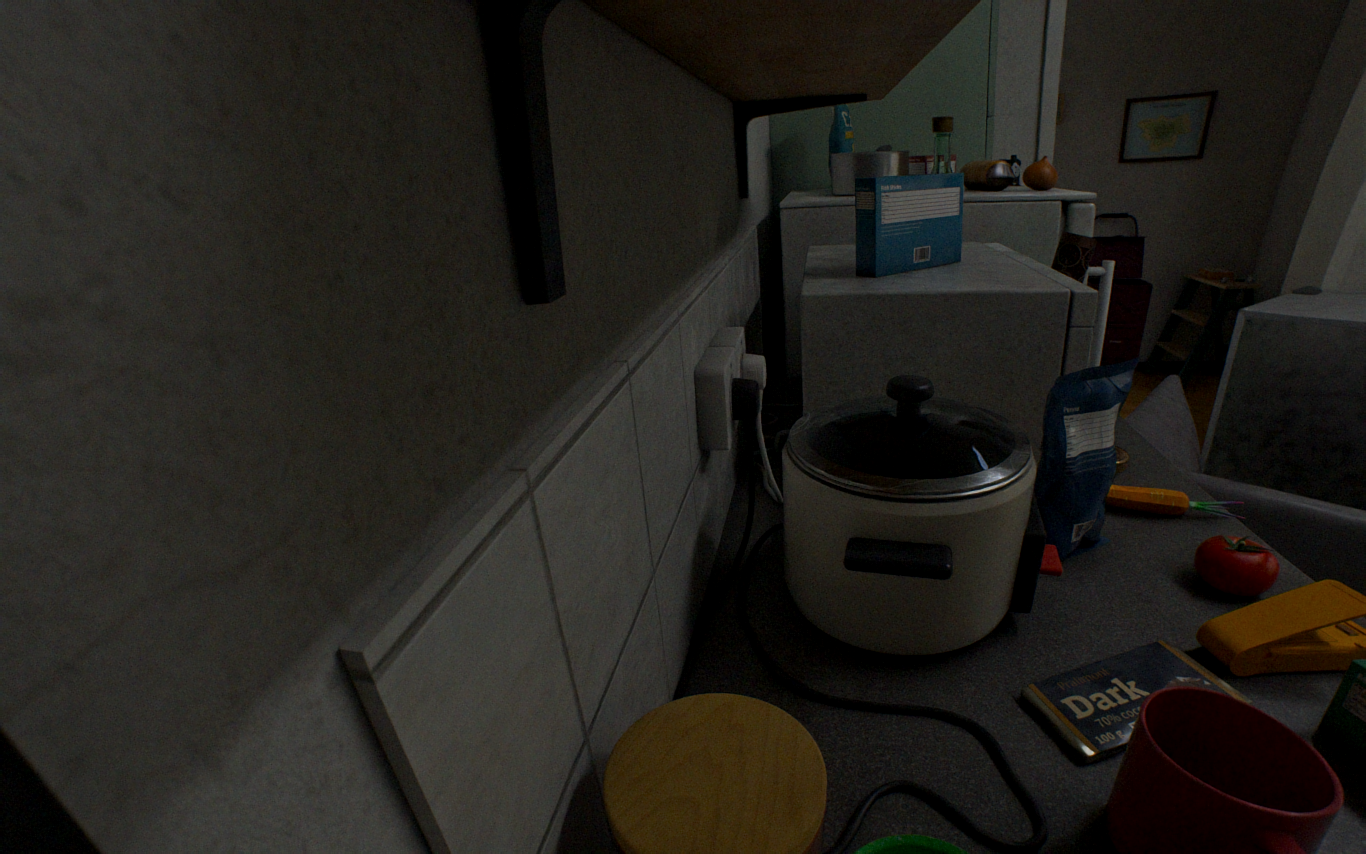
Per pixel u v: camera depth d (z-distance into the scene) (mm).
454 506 223
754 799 268
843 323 740
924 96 1522
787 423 1051
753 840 249
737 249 896
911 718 474
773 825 254
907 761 437
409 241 195
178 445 119
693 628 594
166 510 116
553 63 298
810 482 516
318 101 153
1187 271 3421
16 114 94
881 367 751
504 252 258
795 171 1664
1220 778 360
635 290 443
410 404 198
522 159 246
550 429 297
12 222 93
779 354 1891
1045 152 1911
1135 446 858
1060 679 476
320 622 157
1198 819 304
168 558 116
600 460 345
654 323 481
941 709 470
